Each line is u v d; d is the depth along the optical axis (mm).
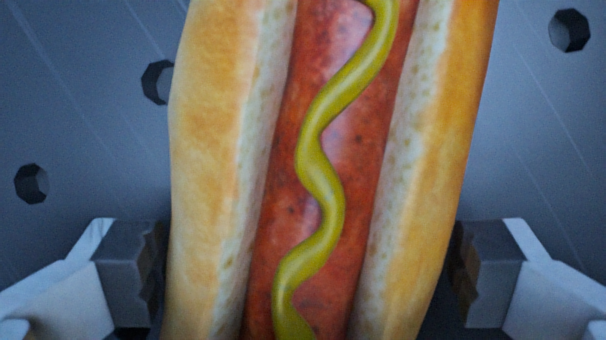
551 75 121
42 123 130
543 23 120
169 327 89
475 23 81
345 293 89
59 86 128
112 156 130
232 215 82
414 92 82
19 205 133
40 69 128
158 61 127
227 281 85
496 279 87
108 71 127
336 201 79
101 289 89
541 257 85
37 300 76
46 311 78
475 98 88
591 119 122
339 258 86
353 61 76
